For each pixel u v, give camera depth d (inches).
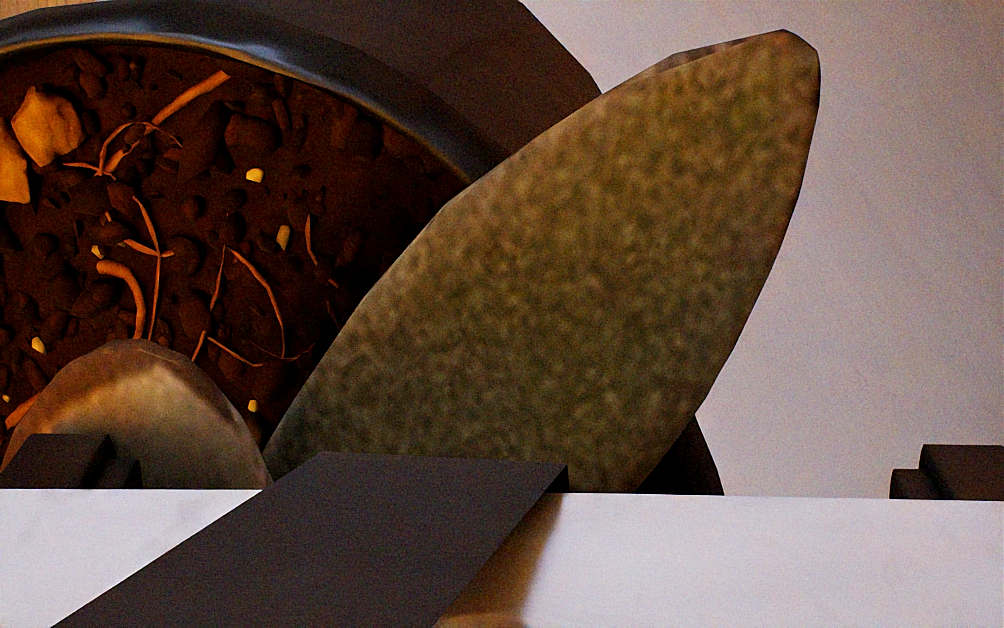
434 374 7.31
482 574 3.96
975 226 25.61
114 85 8.73
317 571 3.45
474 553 3.63
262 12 8.58
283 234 8.73
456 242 7.11
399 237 8.62
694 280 6.90
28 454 7.02
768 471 20.19
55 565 4.02
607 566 4.01
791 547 4.14
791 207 6.75
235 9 8.15
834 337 22.14
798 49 6.60
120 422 7.29
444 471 4.38
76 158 8.80
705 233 6.84
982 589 3.95
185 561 3.49
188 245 8.78
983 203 26.04
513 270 7.07
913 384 22.86
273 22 8.12
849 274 22.94
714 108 6.71
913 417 22.55
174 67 8.64
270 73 8.53
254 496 4.05
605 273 6.98
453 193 8.56
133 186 8.78
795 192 6.73
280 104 8.60
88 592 3.89
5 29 8.25
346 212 8.65
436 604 3.26
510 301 7.11
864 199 23.94
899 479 7.11
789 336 21.52
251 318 8.86
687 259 6.89
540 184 6.94
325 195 8.65
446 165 7.93
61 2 16.27
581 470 7.26
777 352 21.23
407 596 3.31
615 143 6.83
